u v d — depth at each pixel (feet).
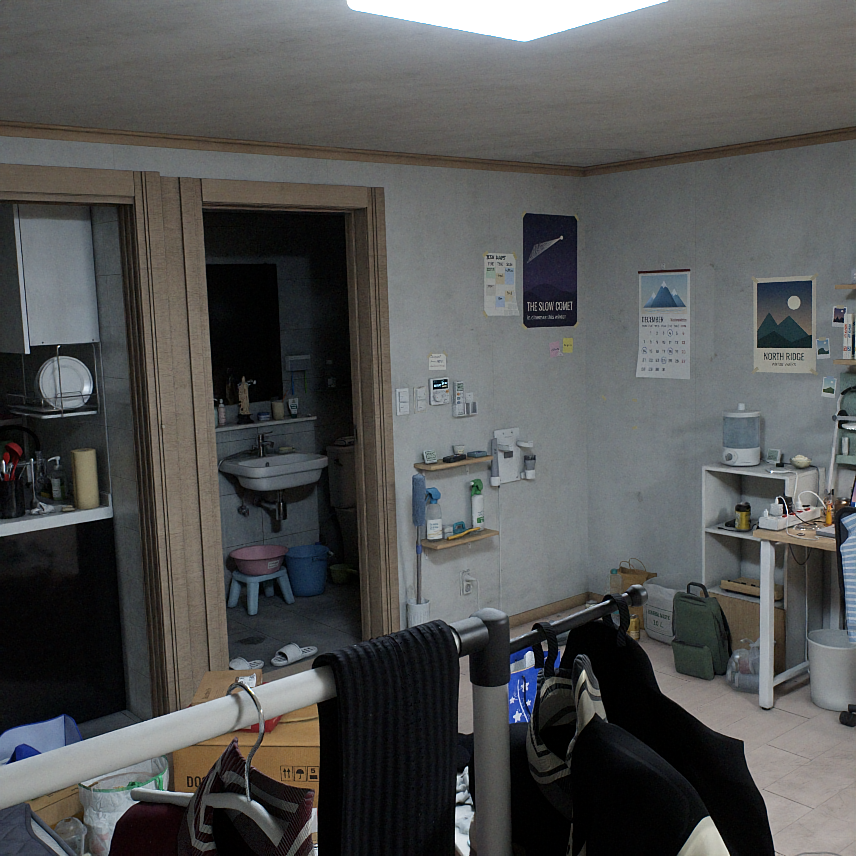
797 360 14.842
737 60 9.395
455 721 2.802
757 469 14.659
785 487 14.104
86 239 13.362
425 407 15.536
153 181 12.433
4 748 11.632
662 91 10.773
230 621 18.068
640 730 3.110
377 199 14.617
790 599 14.335
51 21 7.361
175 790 10.866
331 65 9.043
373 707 2.607
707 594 14.610
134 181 12.314
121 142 12.169
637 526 17.401
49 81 9.332
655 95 10.986
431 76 9.639
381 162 14.658
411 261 15.190
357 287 14.905
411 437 15.458
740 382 15.597
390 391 15.044
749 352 15.425
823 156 14.224
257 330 19.767
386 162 14.712
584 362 17.848
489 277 16.227
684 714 3.038
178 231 12.736
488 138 13.682
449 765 2.792
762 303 15.166
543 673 3.125
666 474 16.827
